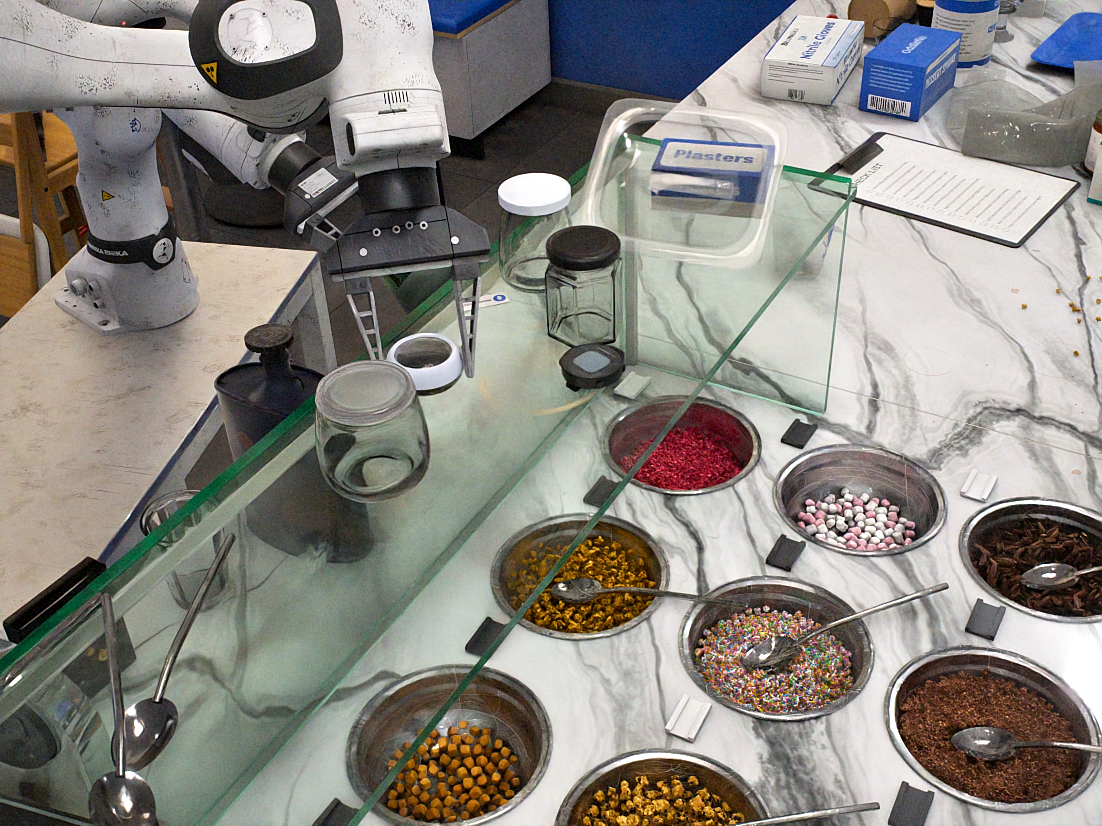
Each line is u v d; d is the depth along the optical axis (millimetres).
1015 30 2345
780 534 1299
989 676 1171
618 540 1325
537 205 1086
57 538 1548
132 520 1585
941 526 1295
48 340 1898
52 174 2928
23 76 976
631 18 4069
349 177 1449
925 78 2019
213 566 857
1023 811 1029
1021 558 1284
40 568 1507
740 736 1100
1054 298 1629
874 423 1438
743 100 2149
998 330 1577
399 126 920
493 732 1175
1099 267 1684
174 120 1459
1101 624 1188
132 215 1821
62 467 1657
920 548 1276
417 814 1101
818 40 2172
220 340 1881
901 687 1139
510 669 1169
